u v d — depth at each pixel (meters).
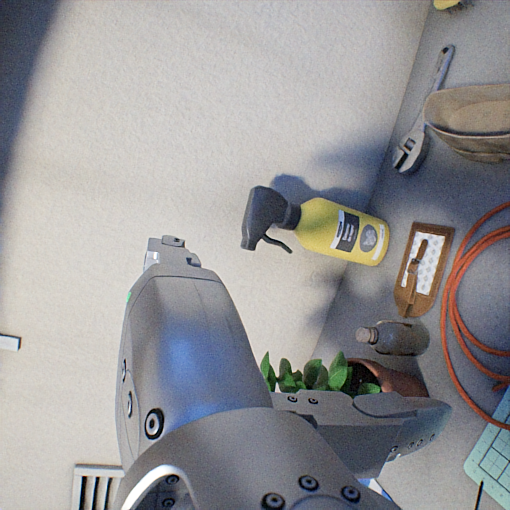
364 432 0.114
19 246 0.392
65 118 0.372
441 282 0.412
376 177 0.558
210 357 0.100
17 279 0.401
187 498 0.061
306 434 0.078
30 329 0.423
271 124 0.469
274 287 0.546
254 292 0.535
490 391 0.324
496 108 0.347
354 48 0.479
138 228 0.444
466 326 0.369
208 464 0.064
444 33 0.463
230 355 0.103
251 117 0.456
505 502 0.270
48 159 0.378
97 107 0.383
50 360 0.445
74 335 0.449
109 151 0.403
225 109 0.441
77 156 0.391
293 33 0.441
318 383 0.345
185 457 0.067
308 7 0.436
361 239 0.478
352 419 0.116
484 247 0.364
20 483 0.475
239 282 0.521
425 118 0.377
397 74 0.518
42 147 0.372
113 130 0.398
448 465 0.340
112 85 0.382
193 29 0.395
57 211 0.399
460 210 0.406
